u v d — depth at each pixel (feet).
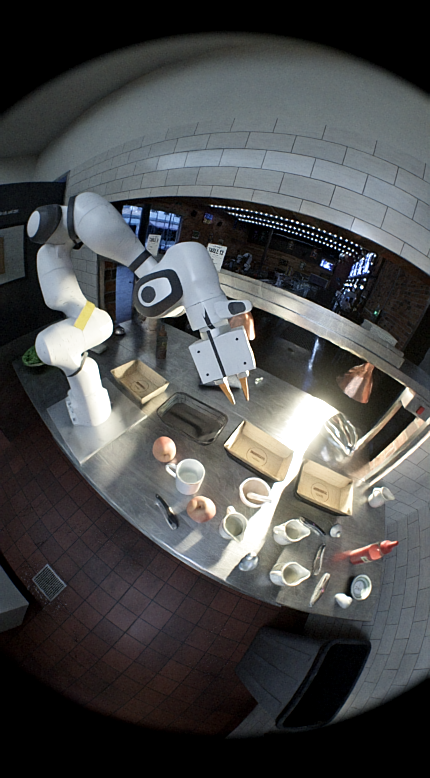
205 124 1.073
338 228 1.400
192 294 1.139
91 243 1.013
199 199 1.848
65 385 2.443
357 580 1.263
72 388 1.766
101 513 3.601
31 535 2.401
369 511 2.028
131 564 2.954
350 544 1.652
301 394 3.773
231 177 1.433
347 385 2.286
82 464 1.731
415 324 6.212
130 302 13.464
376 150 0.670
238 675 1.127
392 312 9.275
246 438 2.616
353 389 2.229
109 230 0.996
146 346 3.739
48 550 2.376
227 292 2.148
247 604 2.759
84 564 2.545
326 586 1.234
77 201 0.834
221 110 0.895
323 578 1.313
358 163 0.856
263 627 2.249
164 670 1.115
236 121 0.971
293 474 2.339
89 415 2.005
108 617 1.815
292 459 2.336
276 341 13.808
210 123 1.052
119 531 3.440
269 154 1.146
